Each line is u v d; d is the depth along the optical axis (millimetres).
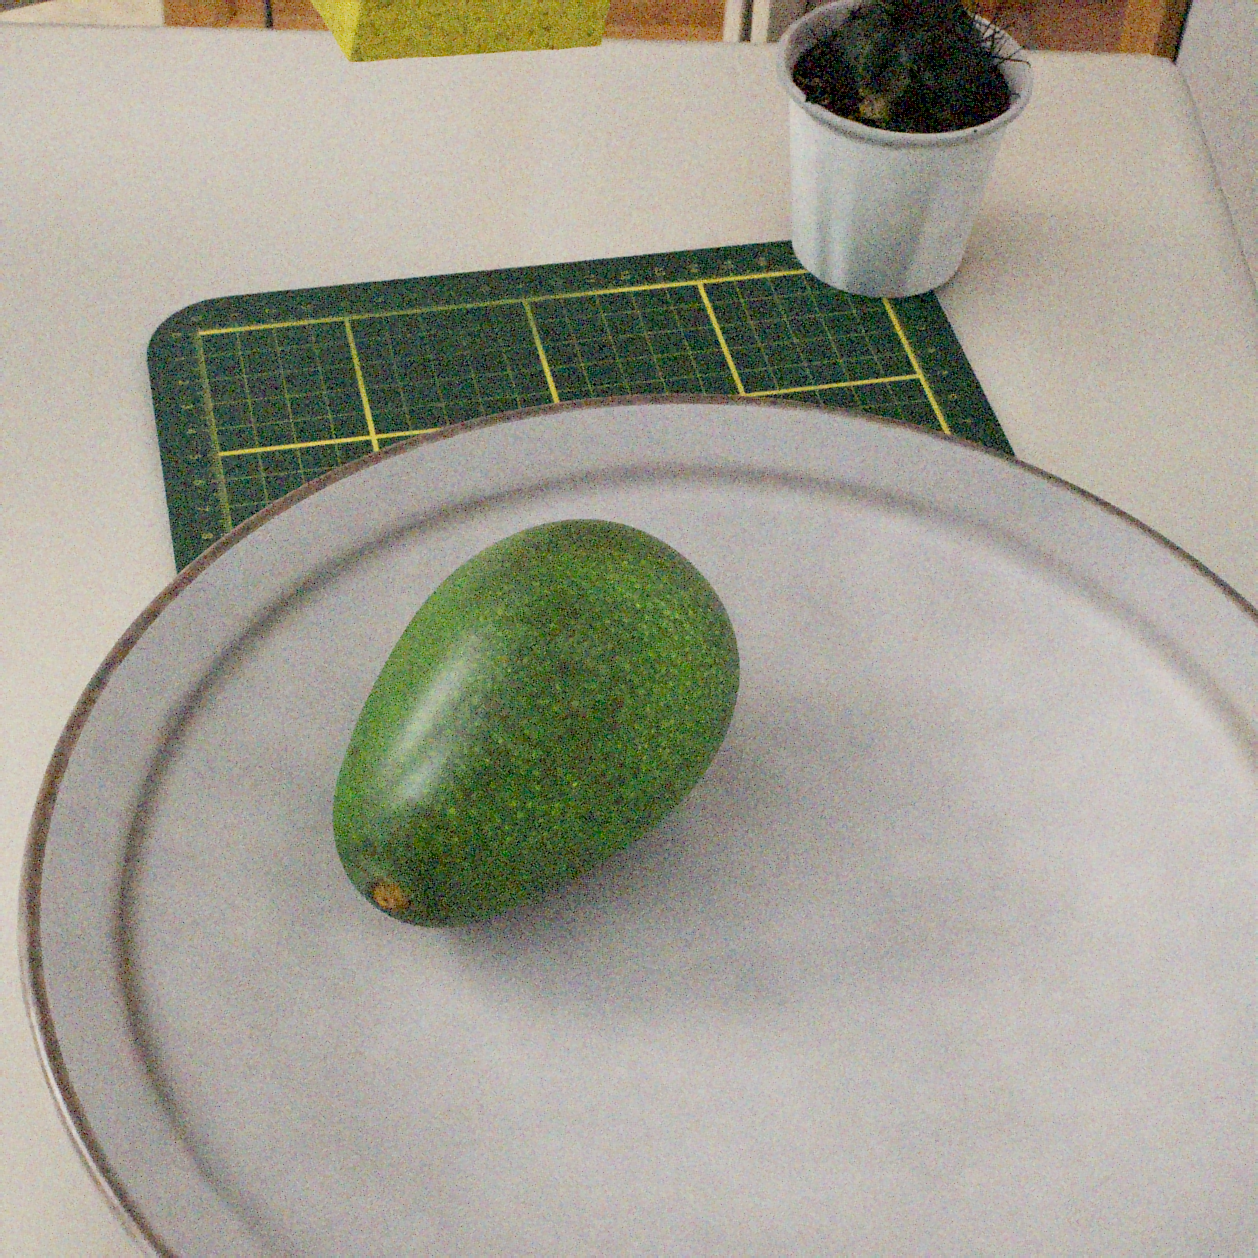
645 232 700
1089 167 733
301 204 701
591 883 518
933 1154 475
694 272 683
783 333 666
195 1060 458
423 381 645
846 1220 463
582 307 670
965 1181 469
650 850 526
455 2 481
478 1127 473
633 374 651
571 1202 462
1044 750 538
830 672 557
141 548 599
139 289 670
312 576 538
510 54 761
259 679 525
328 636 537
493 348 656
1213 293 693
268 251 685
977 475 564
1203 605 537
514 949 505
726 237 700
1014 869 524
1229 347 676
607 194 712
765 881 521
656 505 569
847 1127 479
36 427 628
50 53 749
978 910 518
